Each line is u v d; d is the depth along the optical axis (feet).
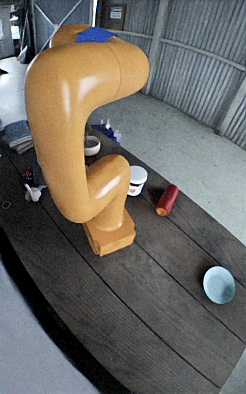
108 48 0.478
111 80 0.517
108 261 1.641
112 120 7.390
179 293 1.534
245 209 5.328
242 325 1.370
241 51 5.251
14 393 0.387
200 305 1.478
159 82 9.113
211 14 4.931
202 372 1.107
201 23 5.512
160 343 1.253
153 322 1.357
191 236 1.921
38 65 0.384
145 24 7.179
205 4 4.757
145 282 1.566
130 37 8.320
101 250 1.530
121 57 0.512
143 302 1.454
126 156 2.578
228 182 6.006
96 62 0.444
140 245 1.783
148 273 1.620
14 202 1.865
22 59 13.512
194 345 1.254
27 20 11.737
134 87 0.658
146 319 1.368
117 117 7.621
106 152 2.575
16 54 16.496
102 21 8.571
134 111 8.254
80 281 1.493
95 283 1.503
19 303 1.220
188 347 1.242
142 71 0.619
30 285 2.090
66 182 0.690
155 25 6.676
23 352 0.691
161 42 7.403
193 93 8.145
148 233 1.876
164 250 1.782
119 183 1.075
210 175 6.057
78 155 0.607
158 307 1.440
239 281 1.654
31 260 1.527
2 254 1.765
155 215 2.025
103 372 1.686
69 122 0.496
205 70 6.940
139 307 1.424
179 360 1.172
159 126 7.631
